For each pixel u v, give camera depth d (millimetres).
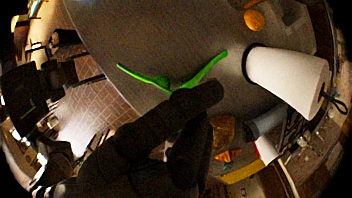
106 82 1306
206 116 70
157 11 224
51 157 84
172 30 248
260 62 196
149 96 337
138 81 316
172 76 305
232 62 275
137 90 330
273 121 273
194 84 256
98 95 1408
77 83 658
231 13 210
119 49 273
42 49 939
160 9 221
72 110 1631
